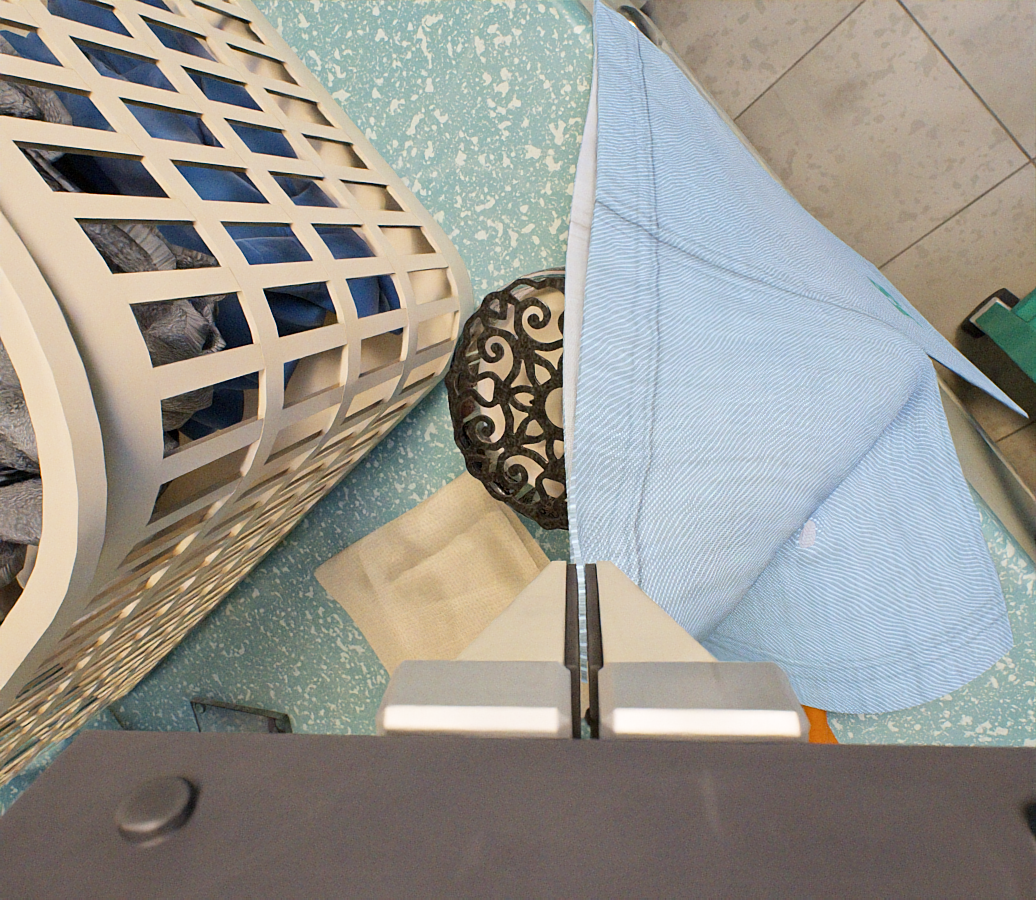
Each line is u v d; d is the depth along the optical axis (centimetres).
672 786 6.3
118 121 20.4
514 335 29.2
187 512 20.8
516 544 36.0
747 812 6.0
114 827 6.2
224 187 30.2
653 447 16.0
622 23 30.1
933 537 26.9
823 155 103.7
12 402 28.8
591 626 10.8
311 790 6.5
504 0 29.6
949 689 27.2
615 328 18.0
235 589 47.8
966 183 97.5
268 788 6.5
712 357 19.4
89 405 14.9
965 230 99.0
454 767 6.6
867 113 100.0
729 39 104.6
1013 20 90.7
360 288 32.3
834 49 99.5
